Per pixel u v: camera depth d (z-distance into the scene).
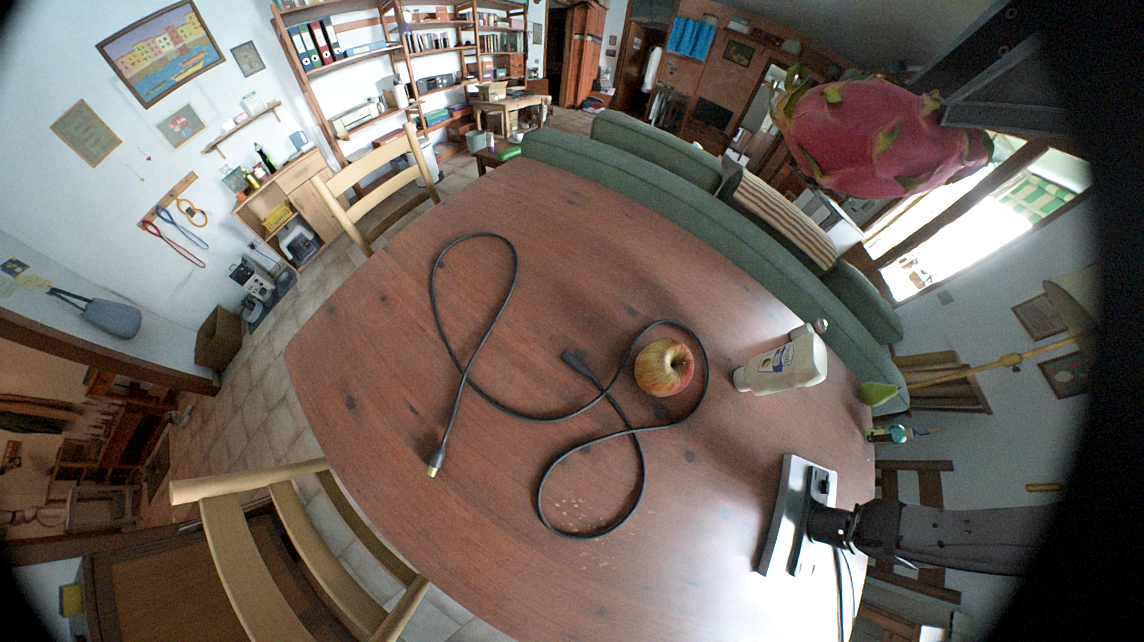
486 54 1.598
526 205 0.440
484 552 0.141
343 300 0.321
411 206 0.704
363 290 0.332
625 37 2.260
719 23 1.160
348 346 0.276
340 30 0.652
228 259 0.857
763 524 0.101
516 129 2.173
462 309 0.313
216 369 0.742
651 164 0.500
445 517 0.164
